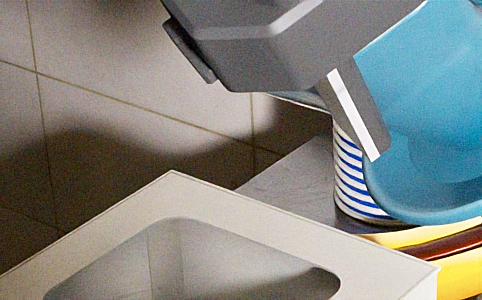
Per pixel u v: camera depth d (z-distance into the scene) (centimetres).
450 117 45.2
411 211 47.5
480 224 97.3
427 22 40.5
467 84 44.0
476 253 93.7
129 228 86.3
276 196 109.5
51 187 162.9
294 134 135.6
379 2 34.6
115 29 144.4
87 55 148.8
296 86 35.2
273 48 34.0
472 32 42.2
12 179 166.9
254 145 139.6
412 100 43.6
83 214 161.5
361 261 82.5
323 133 118.0
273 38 33.7
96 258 83.6
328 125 132.4
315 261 82.6
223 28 34.1
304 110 133.4
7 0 152.8
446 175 48.2
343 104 38.4
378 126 40.1
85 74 150.4
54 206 164.2
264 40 33.8
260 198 109.3
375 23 35.0
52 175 161.8
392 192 48.9
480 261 93.6
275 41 33.8
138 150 150.6
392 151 50.6
